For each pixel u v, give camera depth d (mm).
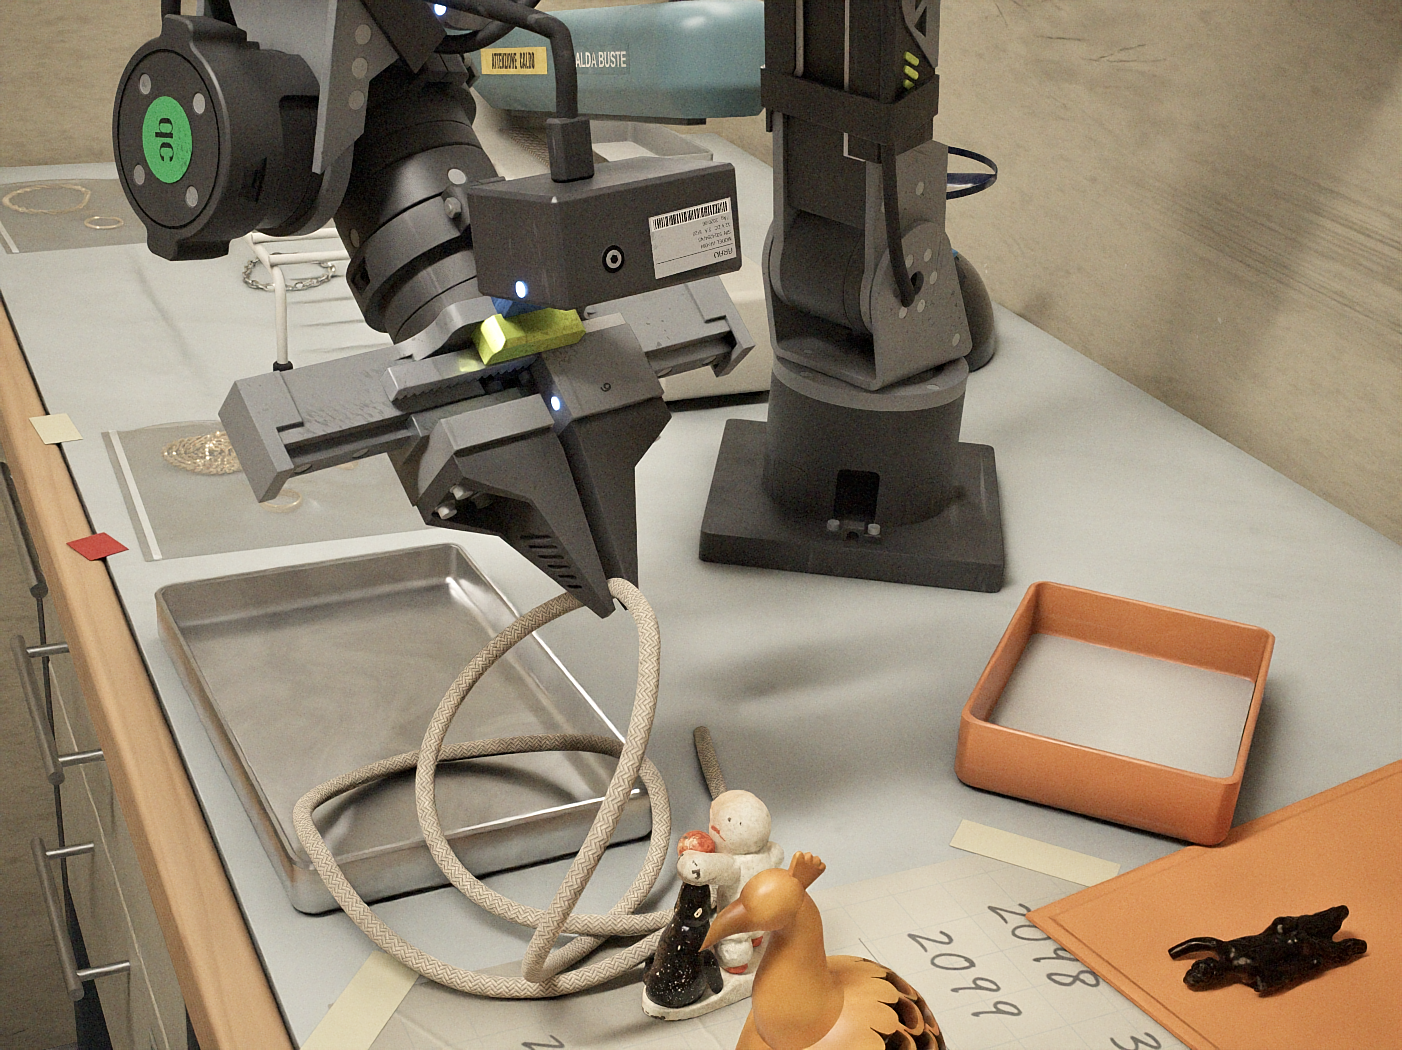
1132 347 1169
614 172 561
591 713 731
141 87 592
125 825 1170
